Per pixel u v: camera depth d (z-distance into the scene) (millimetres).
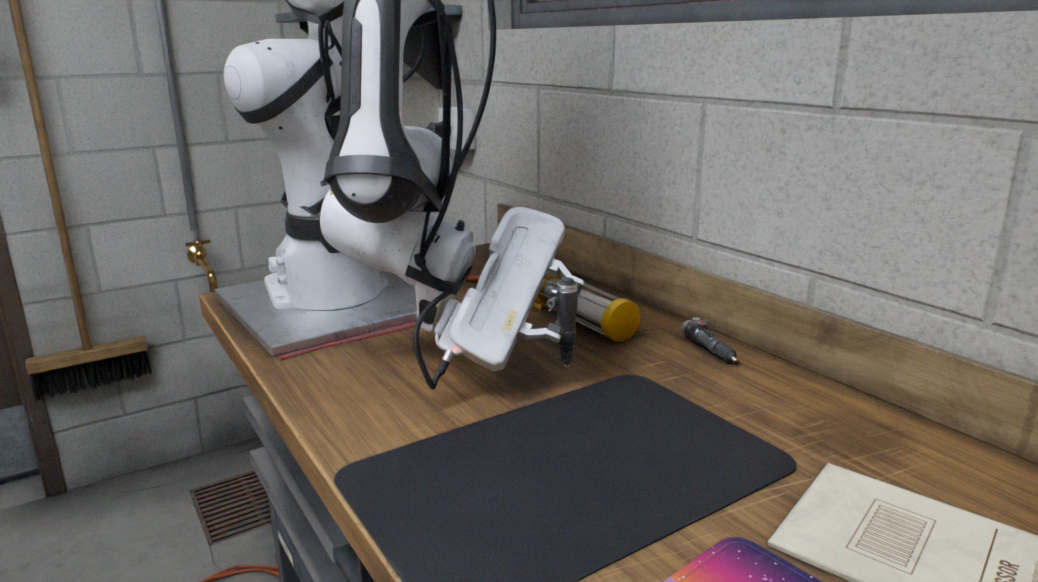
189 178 2082
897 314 804
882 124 780
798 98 861
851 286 846
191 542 1920
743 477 676
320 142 1003
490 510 631
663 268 1088
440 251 820
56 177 1924
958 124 715
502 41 1375
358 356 948
